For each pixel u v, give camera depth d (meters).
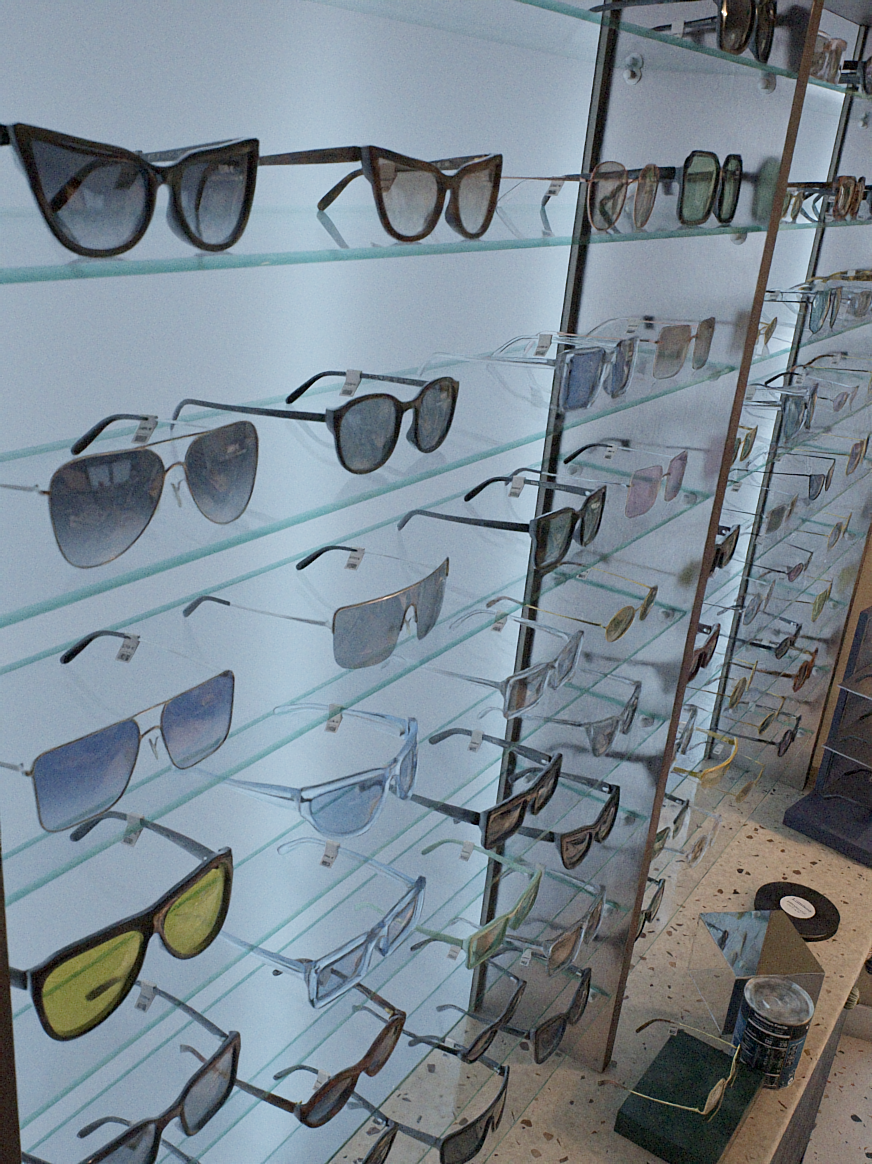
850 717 2.083
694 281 1.109
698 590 1.201
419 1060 1.449
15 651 0.699
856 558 1.979
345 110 0.810
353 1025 1.256
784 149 1.030
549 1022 1.281
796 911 1.790
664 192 1.102
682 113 1.071
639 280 1.140
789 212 1.360
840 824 2.008
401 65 0.848
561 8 0.687
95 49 0.624
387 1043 1.348
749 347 1.109
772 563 2.067
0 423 0.642
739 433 1.826
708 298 1.106
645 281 1.137
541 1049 1.490
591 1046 1.455
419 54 0.862
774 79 1.017
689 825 2.015
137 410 0.726
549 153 1.067
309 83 0.772
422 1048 1.446
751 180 1.053
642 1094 1.390
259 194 0.762
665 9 1.054
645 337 1.153
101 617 0.752
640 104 1.091
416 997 1.382
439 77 0.891
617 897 1.367
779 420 1.975
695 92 1.060
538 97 1.023
